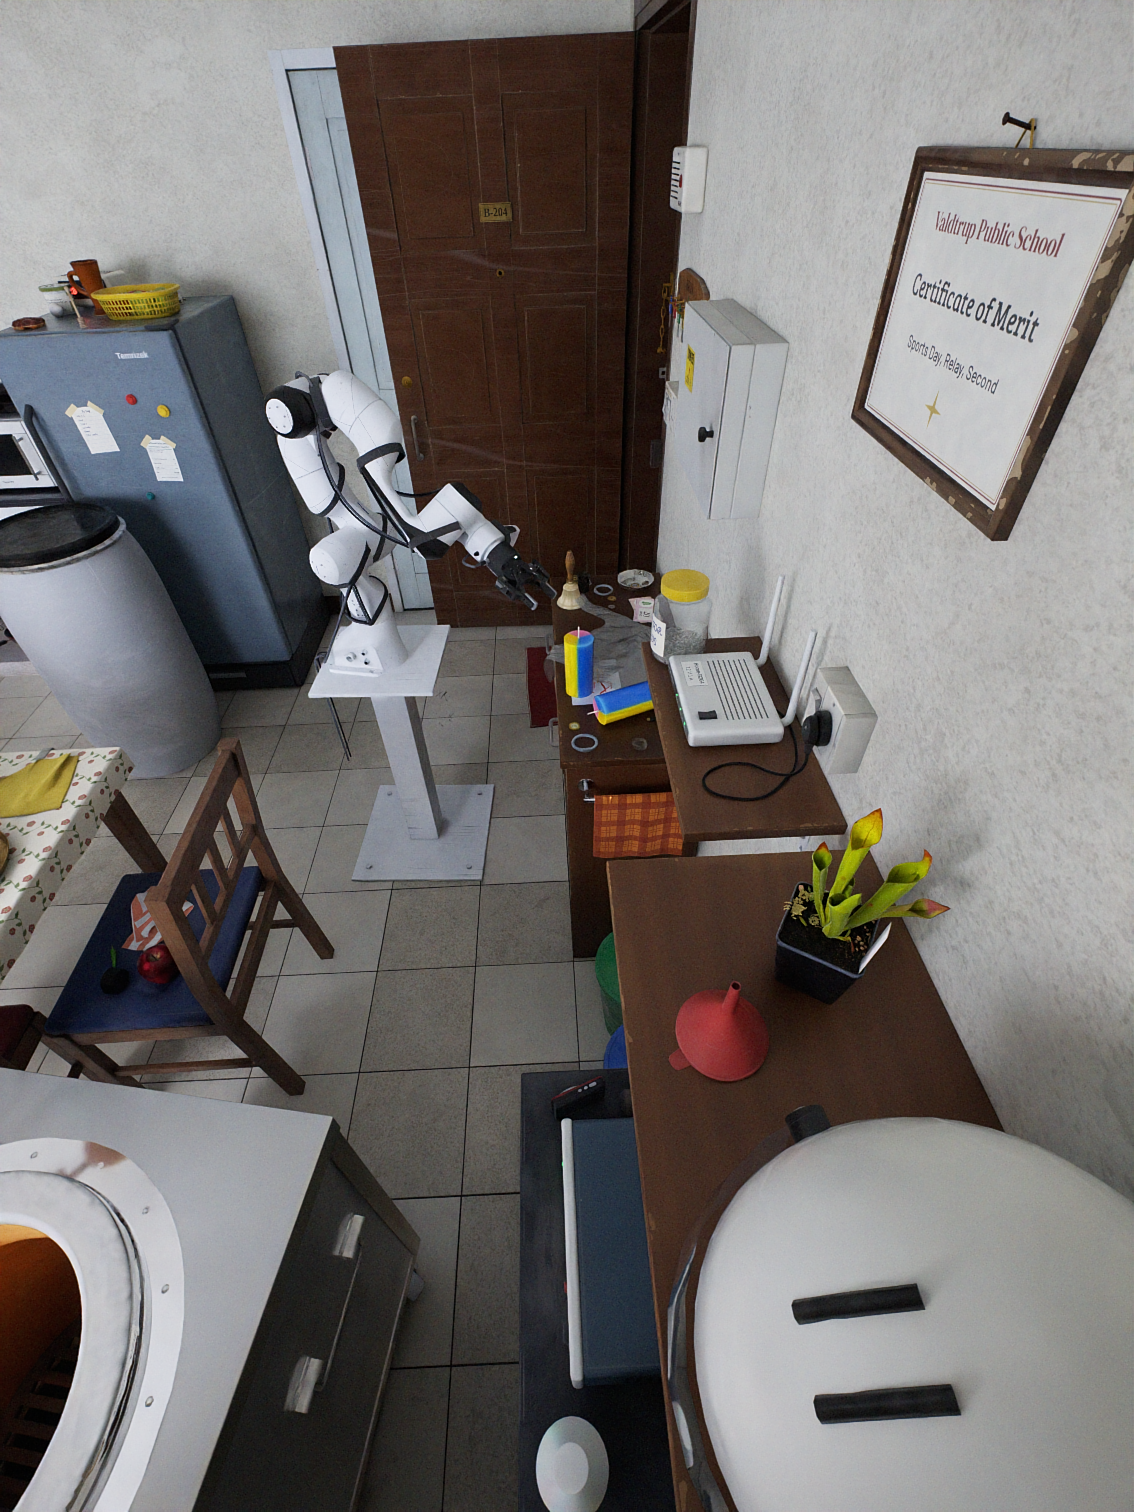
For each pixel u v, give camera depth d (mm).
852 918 580
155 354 2131
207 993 1383
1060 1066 477
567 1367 873
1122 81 390
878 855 735
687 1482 406
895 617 675
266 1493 843
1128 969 415
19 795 1546
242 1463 780
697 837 813
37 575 2072
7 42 2126
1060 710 461
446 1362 1371
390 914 2171
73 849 1489
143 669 2372
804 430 884
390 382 2844
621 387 2641
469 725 2857
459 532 1488
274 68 2179
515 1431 1294
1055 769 468
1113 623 414
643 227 2327
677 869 743
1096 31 406
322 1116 946
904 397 625
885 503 684
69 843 1479
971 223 517
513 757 2701
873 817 530
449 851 2339
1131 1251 301
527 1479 802
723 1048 571
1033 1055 504
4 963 1293
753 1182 393
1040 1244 297
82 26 2108
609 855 1591
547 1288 934
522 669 3145
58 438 2292
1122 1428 254
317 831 2445
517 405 2686
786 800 841
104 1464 698
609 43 2002
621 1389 856
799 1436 285
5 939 1297
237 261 2527
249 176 2363
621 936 684
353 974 2019
